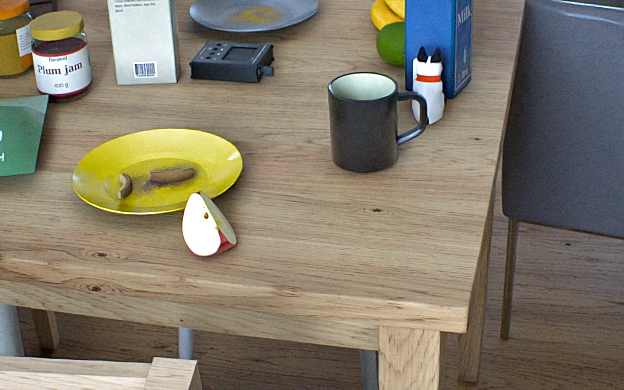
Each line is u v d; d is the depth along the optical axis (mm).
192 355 2210
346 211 1249
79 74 1505
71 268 1175
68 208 1275
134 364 855
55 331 2258
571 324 2276
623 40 1819
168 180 1303
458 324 1100
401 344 1166
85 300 1265
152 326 2322
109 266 1171
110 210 1223
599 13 1821
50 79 1495
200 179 1311
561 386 2111
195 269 1161
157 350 2253
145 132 1382
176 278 1150
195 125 1441
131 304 1252
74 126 1453
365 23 1717
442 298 1104
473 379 2127
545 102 1927
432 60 1402
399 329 1157
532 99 1935
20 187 1321
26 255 1193
